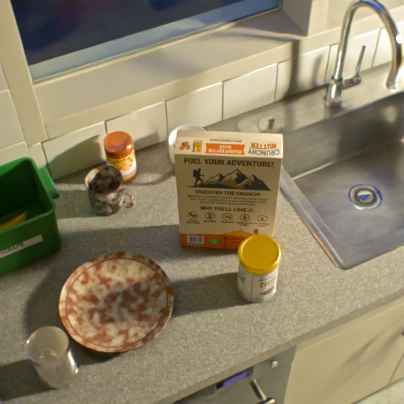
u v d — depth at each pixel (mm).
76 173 1634
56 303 1410
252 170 1277
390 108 1819
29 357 1335
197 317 1384
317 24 1640
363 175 1837
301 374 1651
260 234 1436
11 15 1259
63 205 1573
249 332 1360
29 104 1428
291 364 1536
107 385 1296
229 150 1258
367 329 1626
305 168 1834
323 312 1386
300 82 1763
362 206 1769
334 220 1744
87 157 1616
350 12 1533
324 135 1773
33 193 1543
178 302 1406
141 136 1646
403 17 1762
